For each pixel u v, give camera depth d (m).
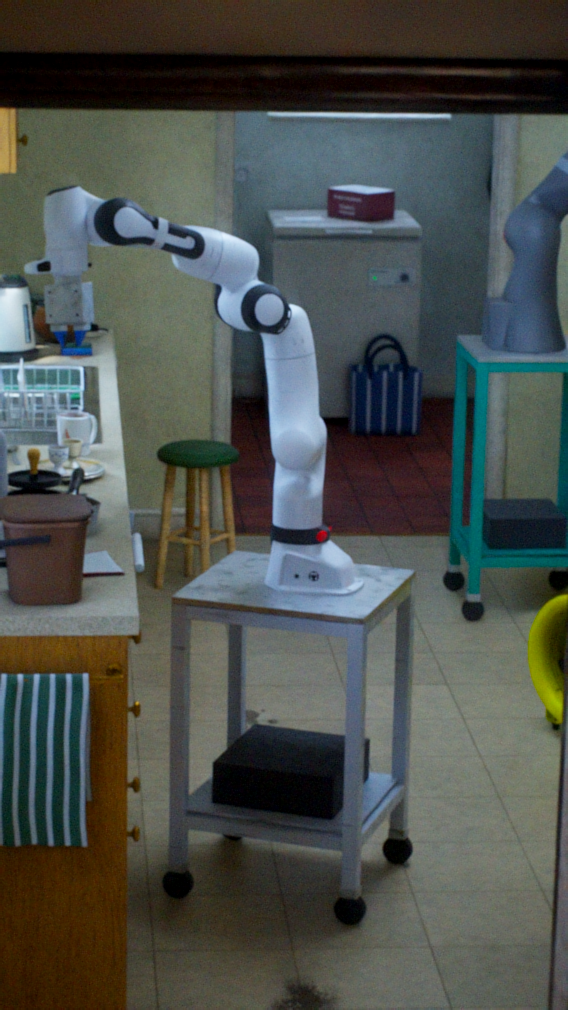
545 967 5.472
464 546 8.064
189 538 8.360
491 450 8.884
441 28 3.334
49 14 3.289
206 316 8.695
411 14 3.326
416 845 6.140
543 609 6.862
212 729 6.934
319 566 5.652
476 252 11.193
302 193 11.067
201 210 8.603
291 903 5.783
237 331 11.165
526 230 7.769
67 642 4.814
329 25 3.321
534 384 8.847
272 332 5.507
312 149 11.023
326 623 5.514
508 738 6.909
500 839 6.189
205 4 3.302
